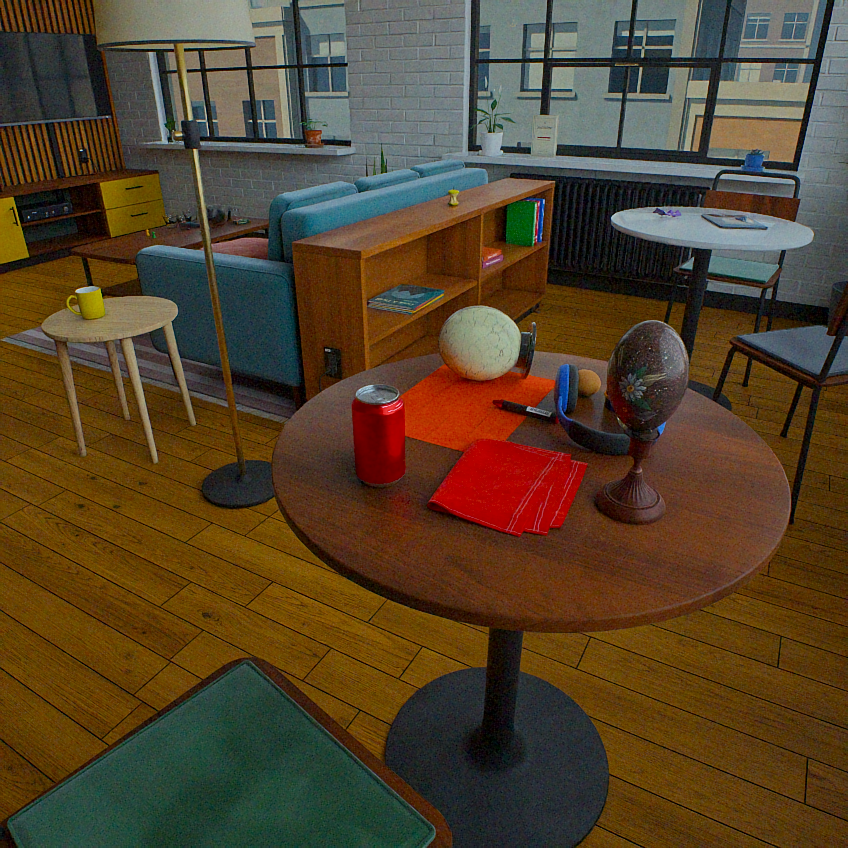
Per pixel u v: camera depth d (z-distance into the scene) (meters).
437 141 4.297
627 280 4.051
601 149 3.889
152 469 2.280
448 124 4.216
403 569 0.697
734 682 1.449
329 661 1.519
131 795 0.744
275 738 0.818
